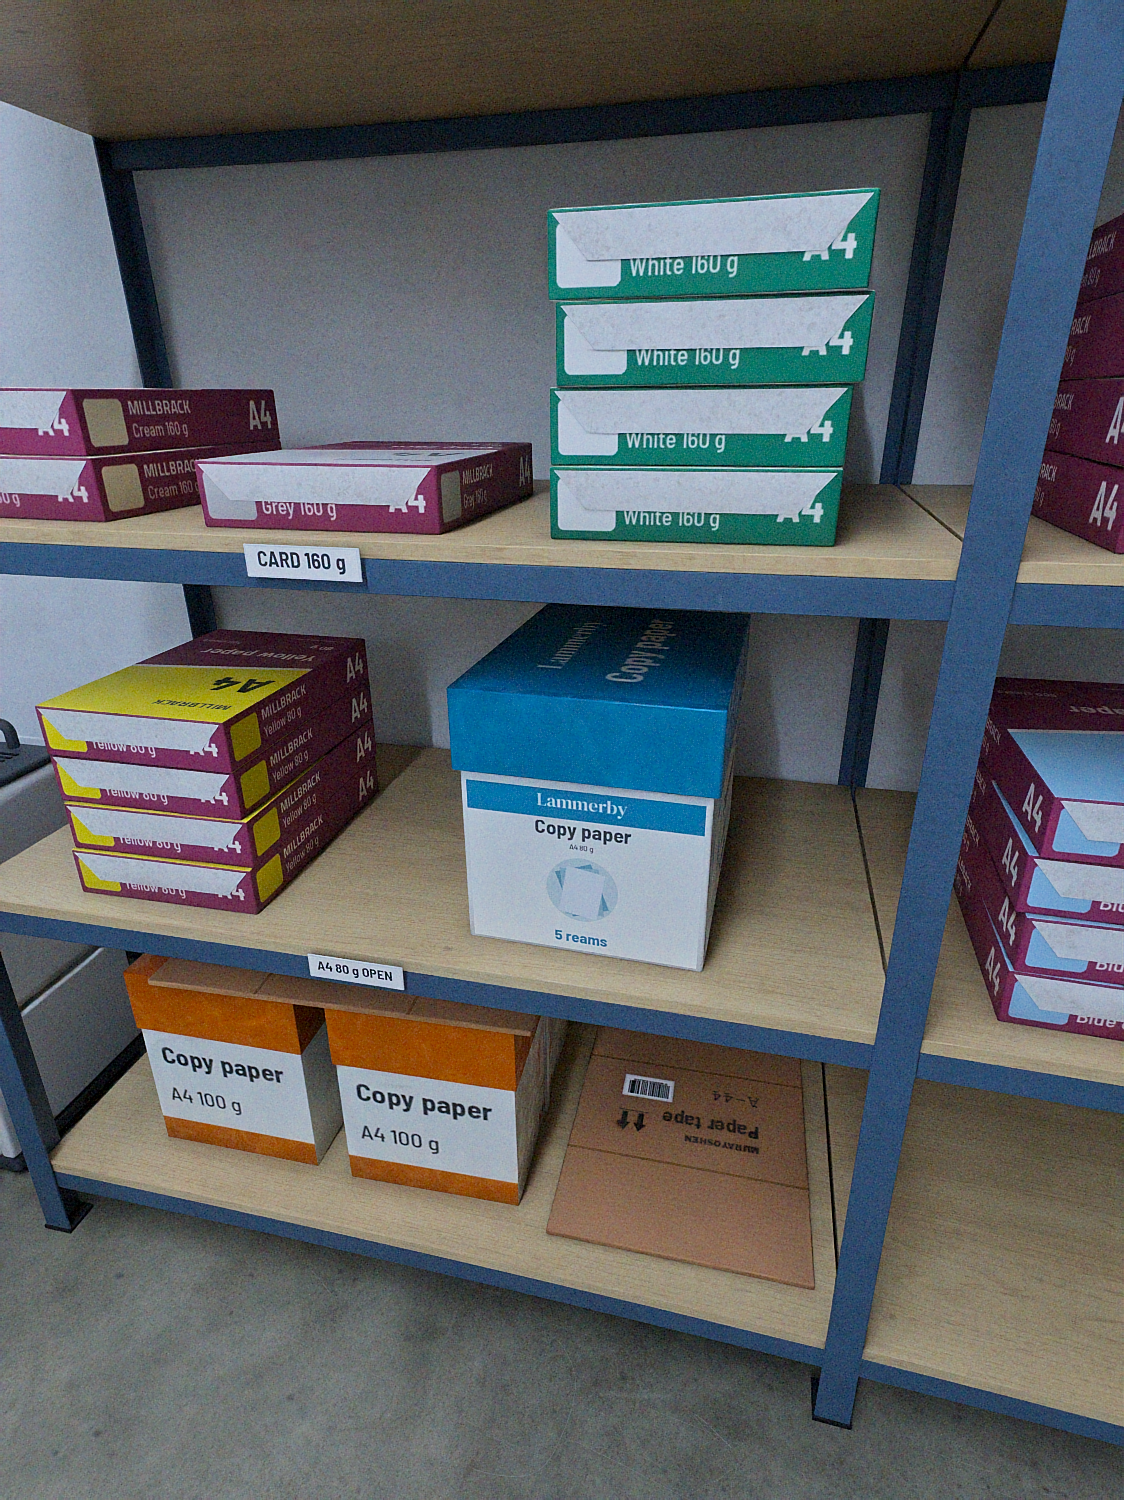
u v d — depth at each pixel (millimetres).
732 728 779
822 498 589
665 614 958
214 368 1154
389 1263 1062
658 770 704
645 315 569
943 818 616
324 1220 986
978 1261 938
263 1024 974
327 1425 902
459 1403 918
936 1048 698
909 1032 694
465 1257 948
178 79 832
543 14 689
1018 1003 706
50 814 1168
